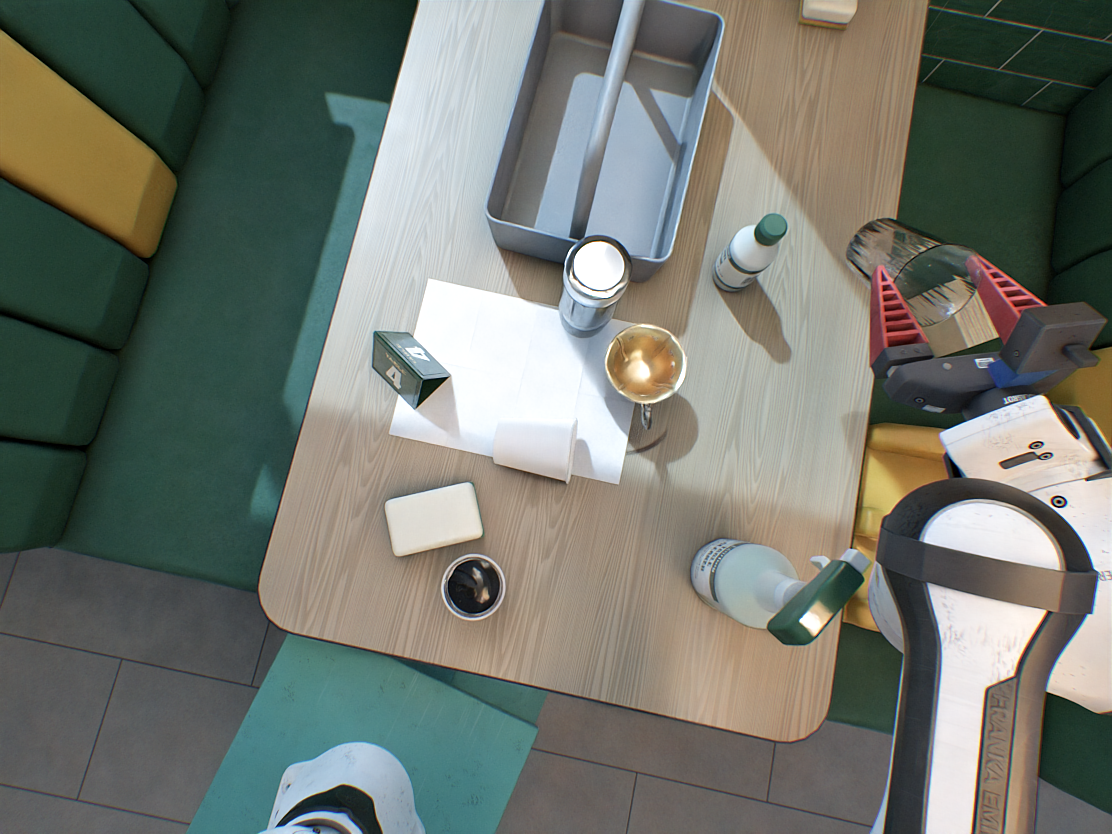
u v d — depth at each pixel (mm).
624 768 1446
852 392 822
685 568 783
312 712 791
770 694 763
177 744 1430
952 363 491
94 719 1433
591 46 883
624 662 764
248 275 1124
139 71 989
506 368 814
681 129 867
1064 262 1132
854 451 811
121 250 1019
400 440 798
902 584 366
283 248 1132
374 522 781
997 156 1199
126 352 1104
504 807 780
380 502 785
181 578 1484
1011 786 318
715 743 1459
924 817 328
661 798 1439
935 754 335
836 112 882
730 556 665
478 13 891
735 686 763
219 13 1141
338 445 795
